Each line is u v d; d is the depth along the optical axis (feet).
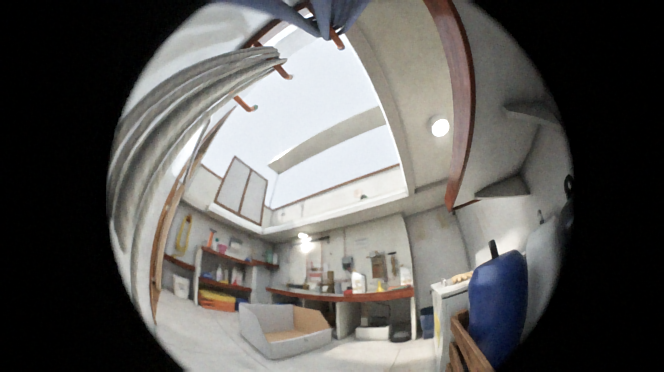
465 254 3.515
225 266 5.058
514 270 0.367
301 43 1.962
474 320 0.476
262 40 0.637
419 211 5.107
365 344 2.345
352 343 2.479
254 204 6.680
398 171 6.788
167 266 2.253
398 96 1.769
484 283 0.553
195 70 0.172
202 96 0.225
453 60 0.355
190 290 2.829
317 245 6.134
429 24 0.646
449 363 0.472
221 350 0.857
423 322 2.174
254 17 0.267
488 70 0.252
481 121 0.543
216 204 4.557
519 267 0.343
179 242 3.263
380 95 1.650
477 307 0.514
